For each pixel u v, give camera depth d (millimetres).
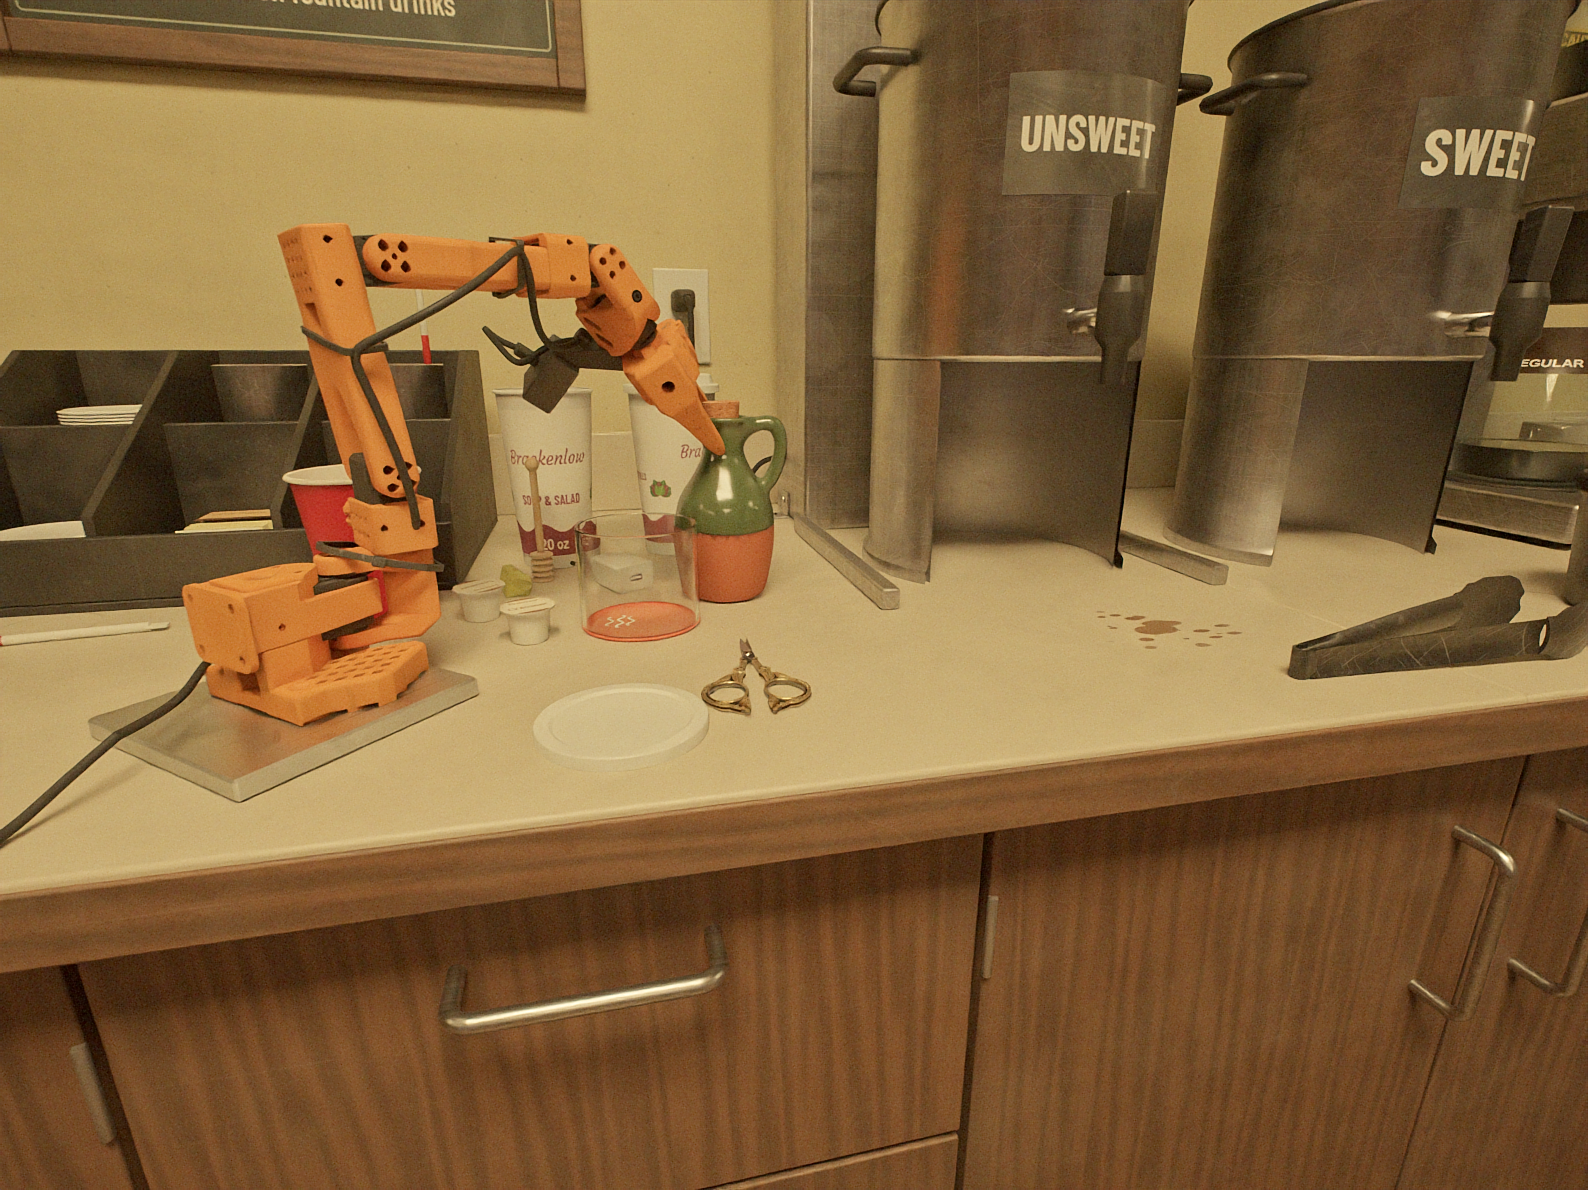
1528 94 635
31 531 681
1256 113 716
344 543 485
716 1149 476
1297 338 712
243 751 388
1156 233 649
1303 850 517
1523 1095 663
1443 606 562
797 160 836
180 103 840
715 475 627
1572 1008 642
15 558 610
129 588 634
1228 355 767
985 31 575
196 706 437
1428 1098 633
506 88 892
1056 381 833
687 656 541
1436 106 630
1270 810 500
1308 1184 629
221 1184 406
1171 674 511
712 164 972
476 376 877
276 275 903
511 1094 431
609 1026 433
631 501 1038
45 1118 375
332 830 345
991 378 861
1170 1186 589
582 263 497
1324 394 904
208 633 414
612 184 954
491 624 605
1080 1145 552
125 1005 368
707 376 769
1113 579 724
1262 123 710
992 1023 498
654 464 772
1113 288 560
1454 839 549
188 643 566
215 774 368
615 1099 448
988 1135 527
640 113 939
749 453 1055
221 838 339
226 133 856
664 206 973
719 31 933
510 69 879
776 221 947
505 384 990
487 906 395
